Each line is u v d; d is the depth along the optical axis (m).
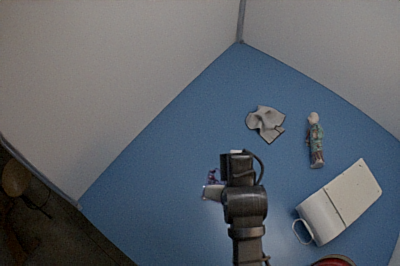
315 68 1.114
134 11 0.624
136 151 0.975
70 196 0.807
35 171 0.593
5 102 0.426
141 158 0.961
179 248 0.796
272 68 1.200
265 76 1.171
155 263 0.768
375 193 0.736
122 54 0.691
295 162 0.951
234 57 1.233
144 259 0.773
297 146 0.986
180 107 1.077
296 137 1.007
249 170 0.403
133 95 0.848
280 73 1.184
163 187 0.905
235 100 1.097
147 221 0.841
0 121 0.434
